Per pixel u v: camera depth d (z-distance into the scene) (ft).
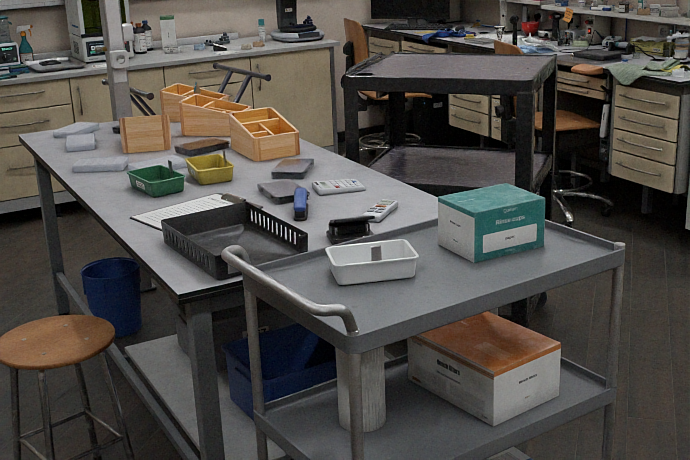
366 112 22.704
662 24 16.674
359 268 6.640
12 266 15.342
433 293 6.489
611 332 7.185
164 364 10.124
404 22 22.111
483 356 7.063
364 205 8.993
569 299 13.186
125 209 9.183
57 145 11.890
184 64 18.054
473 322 7.639
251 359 7.064
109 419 10.552
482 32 19.910
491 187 7.457
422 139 21.128
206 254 7.373
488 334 7.417
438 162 11.997
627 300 13.071
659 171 14.678
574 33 18.006
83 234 16.745
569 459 9.433
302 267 7.058
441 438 6.859
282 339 9.511
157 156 11.135
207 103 12.470
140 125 11.260
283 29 19.710
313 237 8.182
